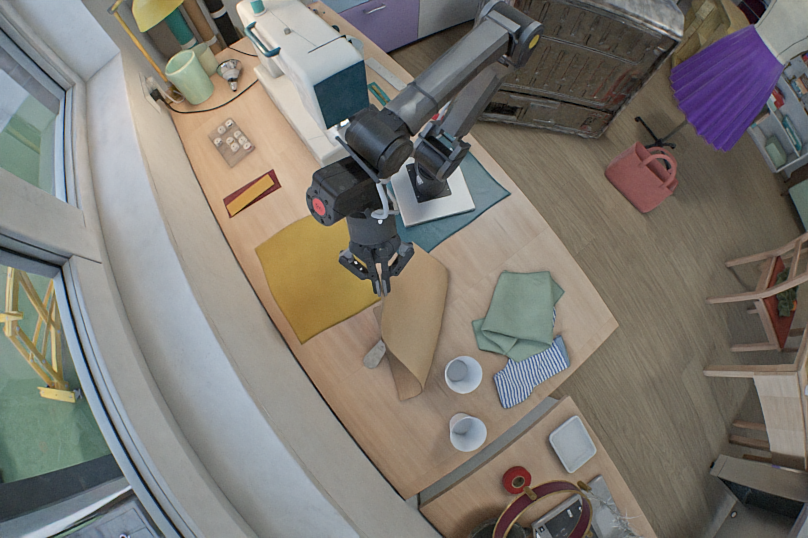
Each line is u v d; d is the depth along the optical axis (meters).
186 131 0.788
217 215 0.733
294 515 0.361
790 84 1.056
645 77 1.066
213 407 0.391
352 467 0.532
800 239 0.847
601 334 0.679
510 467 0.647
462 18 1.689
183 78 0.682
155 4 0.344
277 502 0.365
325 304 0.691
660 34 0.808
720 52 0.774
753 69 0.641
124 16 0.697
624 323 1.423
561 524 0.595
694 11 1.300
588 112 1.407
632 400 1.342
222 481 0.368
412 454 0.628
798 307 1.423
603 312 0.689
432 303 0.664
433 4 1.463
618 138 1.646
